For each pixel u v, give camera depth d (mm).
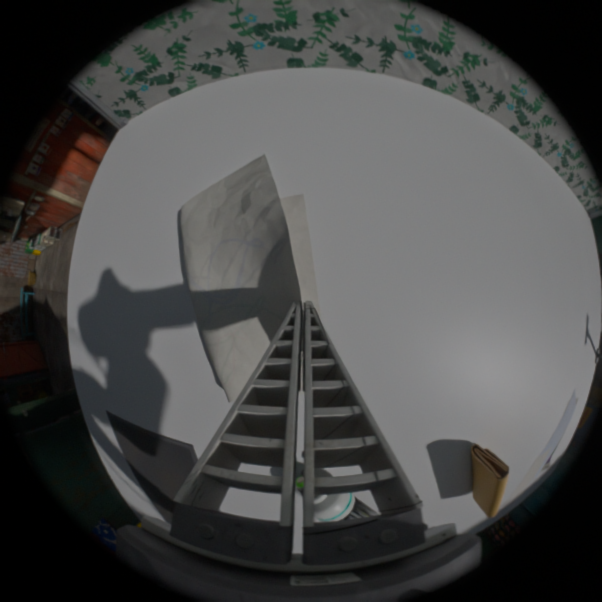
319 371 81
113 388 222
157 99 225
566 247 167
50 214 958
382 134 204
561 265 170
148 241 221
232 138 218
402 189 201
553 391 162
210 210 169
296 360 80
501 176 188
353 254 203
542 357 174
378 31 95
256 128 216
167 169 224
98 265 230
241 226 148
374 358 199
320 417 59
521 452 163
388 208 202
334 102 210
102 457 229
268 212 134
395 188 202
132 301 221
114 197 233
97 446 230
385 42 119
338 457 53
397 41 107
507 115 143
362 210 204
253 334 174
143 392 217
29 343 1153
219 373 180
